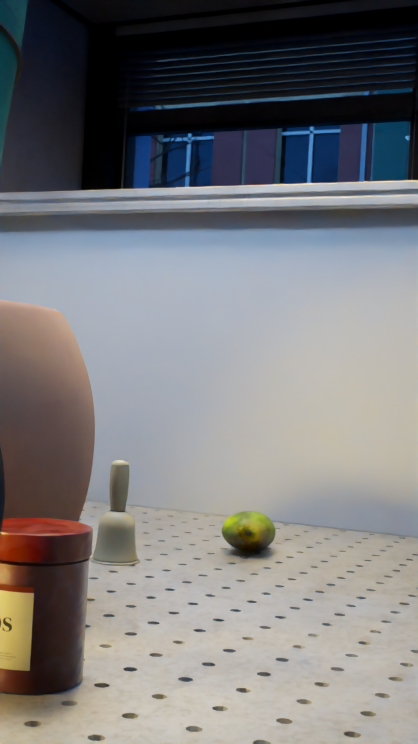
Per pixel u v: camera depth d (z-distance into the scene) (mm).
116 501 1284
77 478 963
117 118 4169
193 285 1819
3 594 743
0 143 600
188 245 1826
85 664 827
